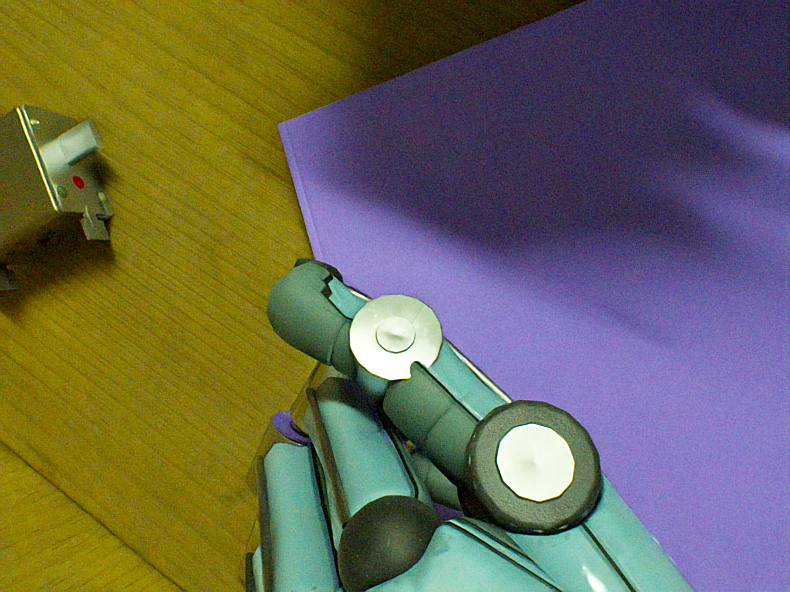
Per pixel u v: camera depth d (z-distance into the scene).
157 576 0.289
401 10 0.245
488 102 0.228
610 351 0.221
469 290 0.233
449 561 0.104
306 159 0.248
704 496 0.215
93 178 0.281
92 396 0.292
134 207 0.281
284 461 0.161
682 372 0.215
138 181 0.280
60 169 0.264
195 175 0.272
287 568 0.127
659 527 0.220
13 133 0.260
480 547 0.107
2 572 0.250
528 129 0.225
